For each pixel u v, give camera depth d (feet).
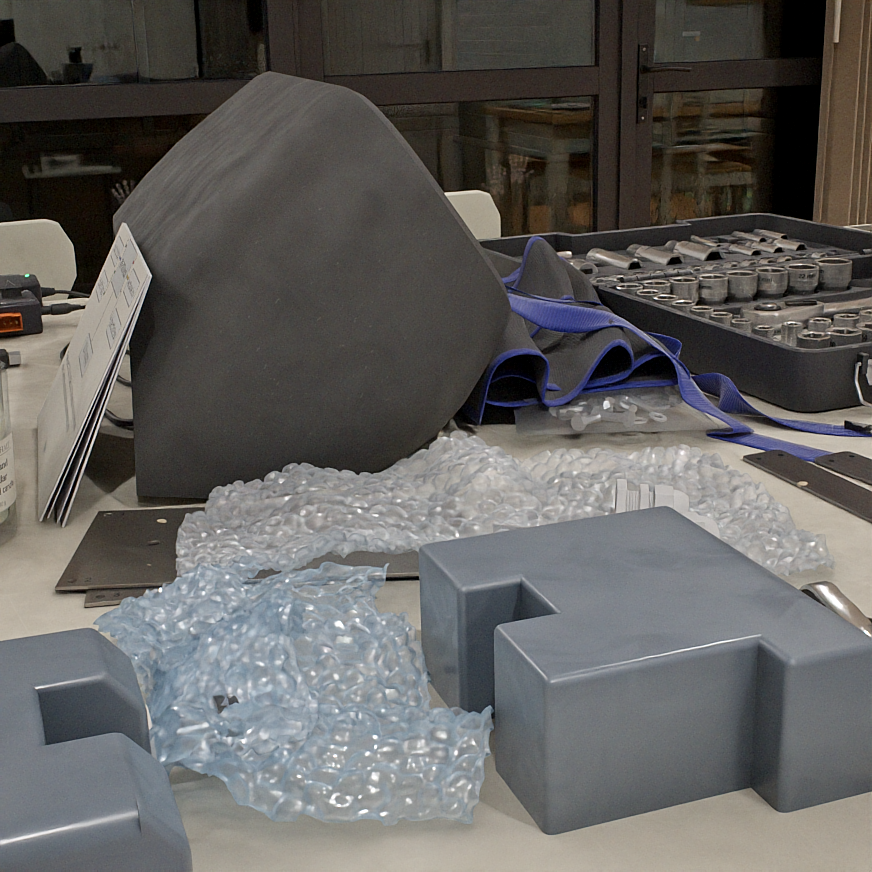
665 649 1.441
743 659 1.461
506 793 1.518
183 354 2.376
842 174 12.586
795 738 1.440
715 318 3.216
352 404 2.450
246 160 2.581
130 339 2.436
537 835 1.438
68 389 2.670
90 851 1.125
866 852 1.394
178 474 2.419
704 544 1.724
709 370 3.192
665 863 1.385
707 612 1.527
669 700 1.441
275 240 2.384
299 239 2.385
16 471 2.682
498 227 5.213
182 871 1.162
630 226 12.649
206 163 2.926
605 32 12.061
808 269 3.770
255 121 2.922
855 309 3.494
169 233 2.605
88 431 2.364
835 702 1.446
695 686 1.448
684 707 1.451
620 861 1.390
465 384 2.597
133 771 1.196
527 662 1.429
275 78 3.317
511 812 1.481
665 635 1.473
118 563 2.162
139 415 2.399
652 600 1.563
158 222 2.833
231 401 2.388
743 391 3.088
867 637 1.460
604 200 12.526
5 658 1.412
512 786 1.517
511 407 3.035
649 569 1.651
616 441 2.771
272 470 2.455
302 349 2.403
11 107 10.514
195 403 2.377
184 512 2.383
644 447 2.728
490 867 1.386
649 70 12.121
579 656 1.430
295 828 1.462
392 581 2.104
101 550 2.219
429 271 2.467
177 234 2.523
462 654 1.642
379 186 2.411
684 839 1.424
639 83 12.284
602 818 1.454
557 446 2.749
